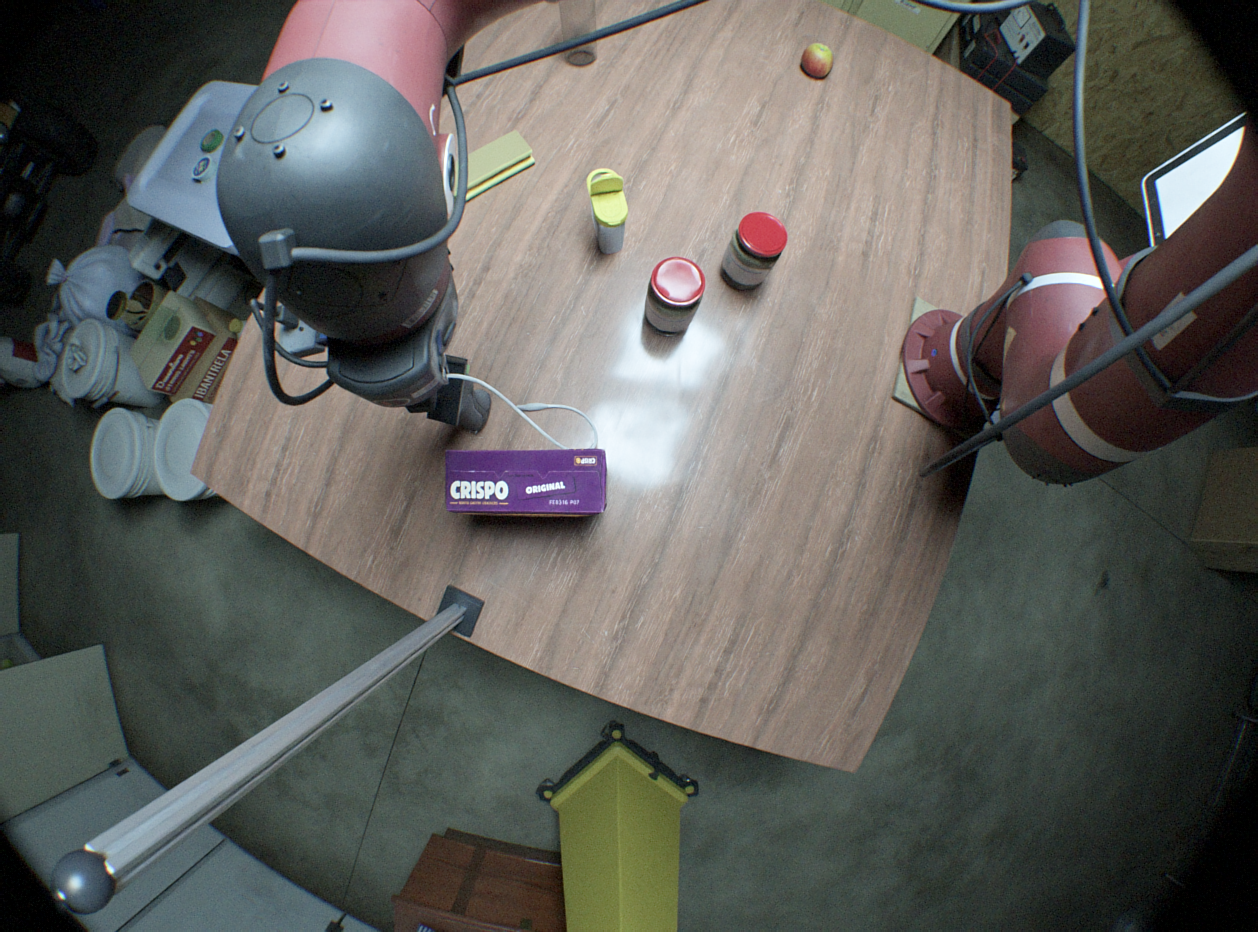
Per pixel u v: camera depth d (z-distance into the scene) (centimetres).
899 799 130.9
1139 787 127.0
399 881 127.2
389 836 129.3
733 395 67.0
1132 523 140.3
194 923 82.9
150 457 111.0
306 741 24.9
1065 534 140.0
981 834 128.1
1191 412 14.4
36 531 137.7
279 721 23.8
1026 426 31.4
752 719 62.6
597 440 66.3
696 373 67.2
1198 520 137.8
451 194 20.6
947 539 65.1
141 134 138.3
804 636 63.8
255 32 163.7
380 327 19.7
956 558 139.4
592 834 94.3
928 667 135.9
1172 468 142.7
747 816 131.2
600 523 65.3
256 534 139.3
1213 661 132.5
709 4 75.2
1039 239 34.1
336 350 22.7
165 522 139.2
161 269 115.9
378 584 64.3
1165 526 140.0
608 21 74.3
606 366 67.3
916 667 135.9
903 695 135.0
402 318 20.2
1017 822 128.1
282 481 65.6
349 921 120.3
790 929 125.3
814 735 62.3
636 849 86.4
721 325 67.9
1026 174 155.4
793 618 64.1
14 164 104.9
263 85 11.2
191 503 140.1
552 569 64.7
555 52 17.8
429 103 15.4
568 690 135.7
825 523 65.3
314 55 11.9
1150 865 120.3
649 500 65.6
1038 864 125.0
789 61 73.6
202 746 130.7
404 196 14.1
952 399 62.1
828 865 128.5
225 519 139.7
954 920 123.3
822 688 63.0
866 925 124.7
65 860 7.6
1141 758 128.8
